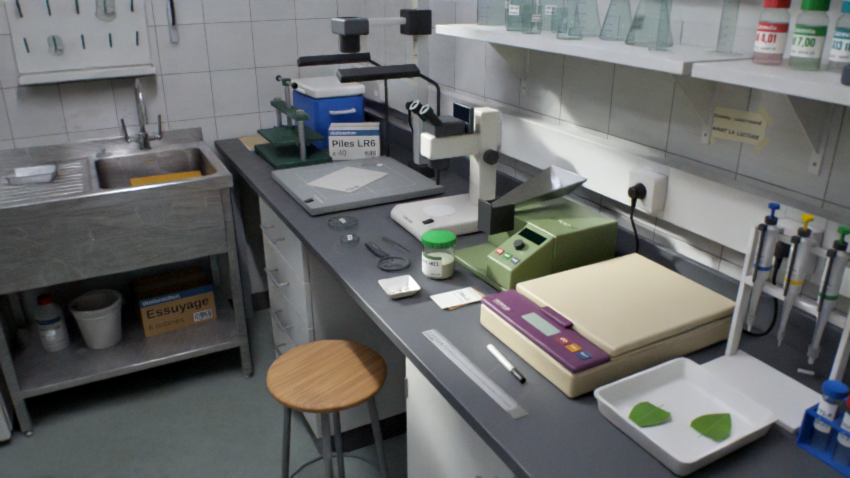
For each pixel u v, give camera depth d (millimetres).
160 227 2311
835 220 1149
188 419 2466
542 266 1483
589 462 982
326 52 2986
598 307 1270
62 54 2467
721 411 1091
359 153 2553
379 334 2187
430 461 1343
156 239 2319
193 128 2805
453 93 2329
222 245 2446
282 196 2145
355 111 2712
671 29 1449
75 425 2420
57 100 2525
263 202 2281
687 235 1519
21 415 2308
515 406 1109
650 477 950
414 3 2120
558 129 1804
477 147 1829
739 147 1350
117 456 2267
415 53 2177
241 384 2683
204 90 2785
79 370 2415
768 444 1014
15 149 2499
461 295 1481
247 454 2289
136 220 2262
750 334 1319
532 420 1076
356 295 1505
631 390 1125
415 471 1432
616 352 1137
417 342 1304
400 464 2249
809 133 1158
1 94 2424
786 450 1000
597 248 1555
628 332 1181
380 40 2825
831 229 1152
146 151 2680
